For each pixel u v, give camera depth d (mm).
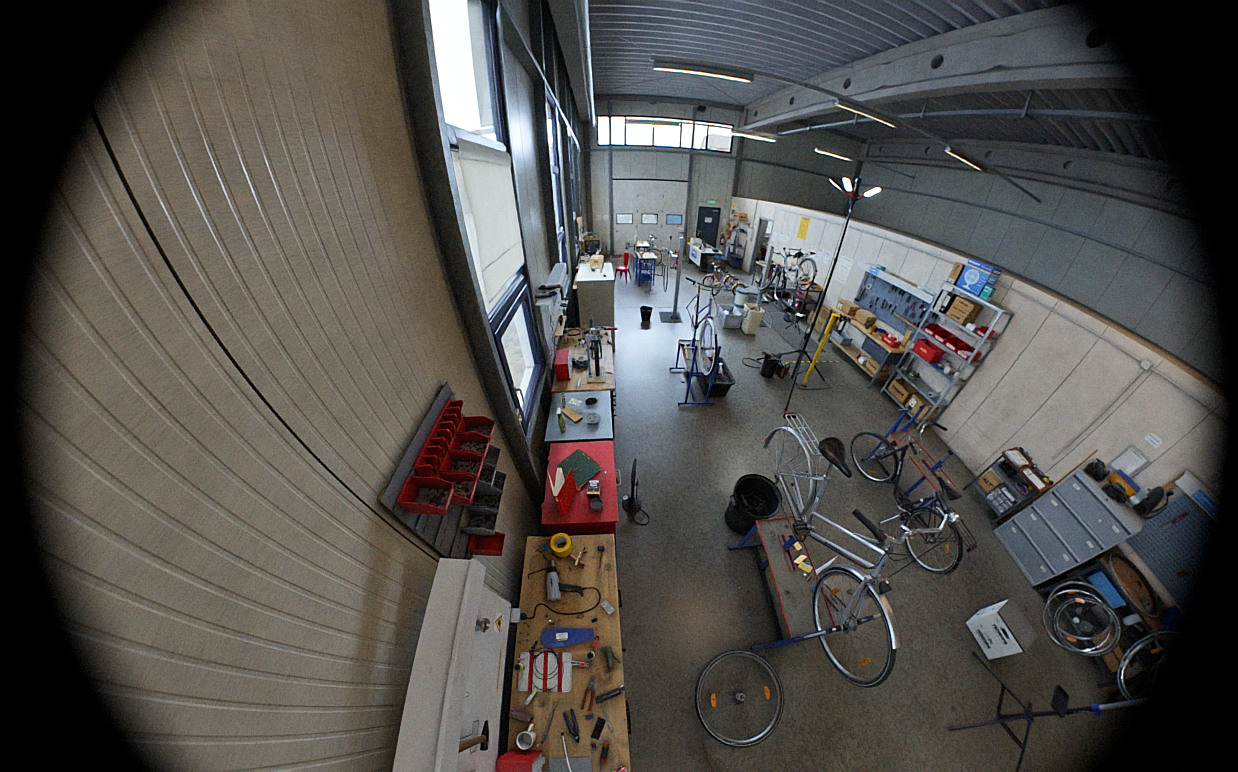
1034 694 863
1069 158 2269
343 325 616
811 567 1759
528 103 2291
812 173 9197
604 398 2896
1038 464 1915
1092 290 2621
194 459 248
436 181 932
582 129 8155
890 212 8074
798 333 5947
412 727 425
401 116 698
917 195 6785
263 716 222
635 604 2125
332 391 582
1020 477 2080
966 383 2939
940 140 3000
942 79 2031
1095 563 1101
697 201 10078
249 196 308
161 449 197
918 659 1449
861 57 3064
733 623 1961
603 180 9407
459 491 1018
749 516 2304
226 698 181
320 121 414
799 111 5204
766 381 4526
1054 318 1685
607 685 1129
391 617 658
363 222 645
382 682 536
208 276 264
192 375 251
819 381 4525
